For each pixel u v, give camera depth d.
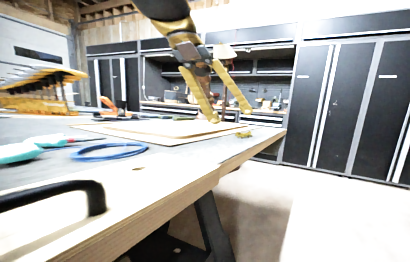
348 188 1.313
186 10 0.256
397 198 1.207
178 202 0.133
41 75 0.538
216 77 2.339
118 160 0.196
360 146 1.419
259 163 1.768
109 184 0.128
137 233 0.103
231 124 0.677
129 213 0.097
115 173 0.148
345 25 1.329
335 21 1.349
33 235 0.077
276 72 1.909
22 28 2.935
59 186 0.076
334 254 0.668
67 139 0.233
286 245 0.695
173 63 2.440
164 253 0.452
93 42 3.485
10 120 0.394
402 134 1.284
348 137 1.442
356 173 1.462
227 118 1.863
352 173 1.474
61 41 3.390
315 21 1.402
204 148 0.286
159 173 0.156
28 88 0.575
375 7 1.711
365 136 1.394
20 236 0.075
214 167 0.183
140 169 0.170
